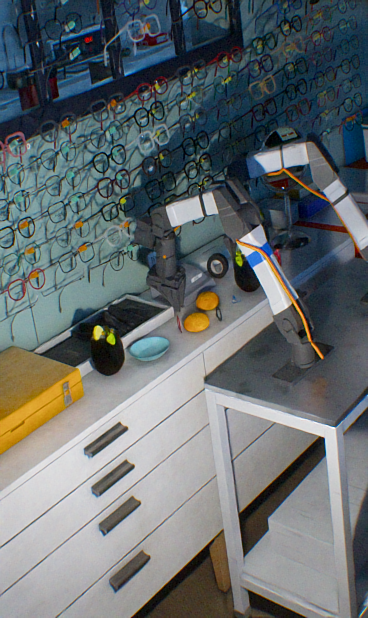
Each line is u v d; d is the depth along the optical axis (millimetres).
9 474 2029
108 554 2270
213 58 2892
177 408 2393
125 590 2339
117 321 2567
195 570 2852
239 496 2667
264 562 2484
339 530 2139
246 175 2504
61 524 2131
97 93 2542
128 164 2707
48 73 2369
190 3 3068
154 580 2423
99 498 2216
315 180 2455
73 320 2628
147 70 2677
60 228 2378
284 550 2478
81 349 2483
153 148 2778
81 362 2412
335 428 2034
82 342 2522
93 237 2641
